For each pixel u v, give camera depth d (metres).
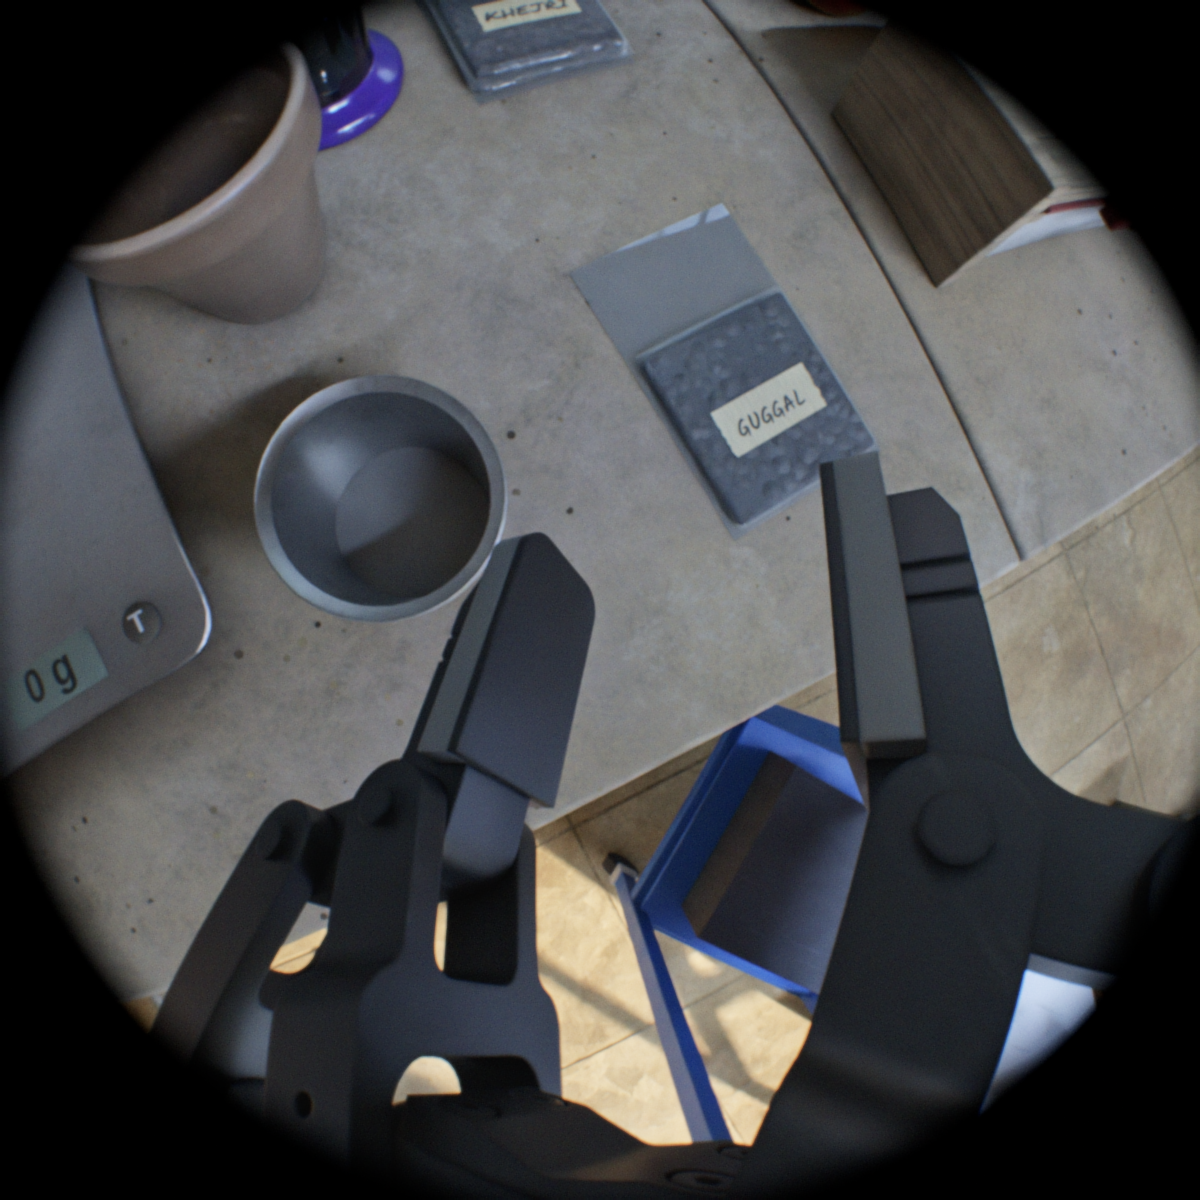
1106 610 1.259
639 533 0.259
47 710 0.205
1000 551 0.282
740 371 0.260
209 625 0.218
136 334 0.235
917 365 0.281
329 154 0.250
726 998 1.098
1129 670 1.261
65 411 0.213
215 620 0.234
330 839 0.069
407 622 0.244
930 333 0.284
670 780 1.108
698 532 0.262
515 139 0.262
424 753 0.068
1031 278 0.295
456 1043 0.051
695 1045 0.564
